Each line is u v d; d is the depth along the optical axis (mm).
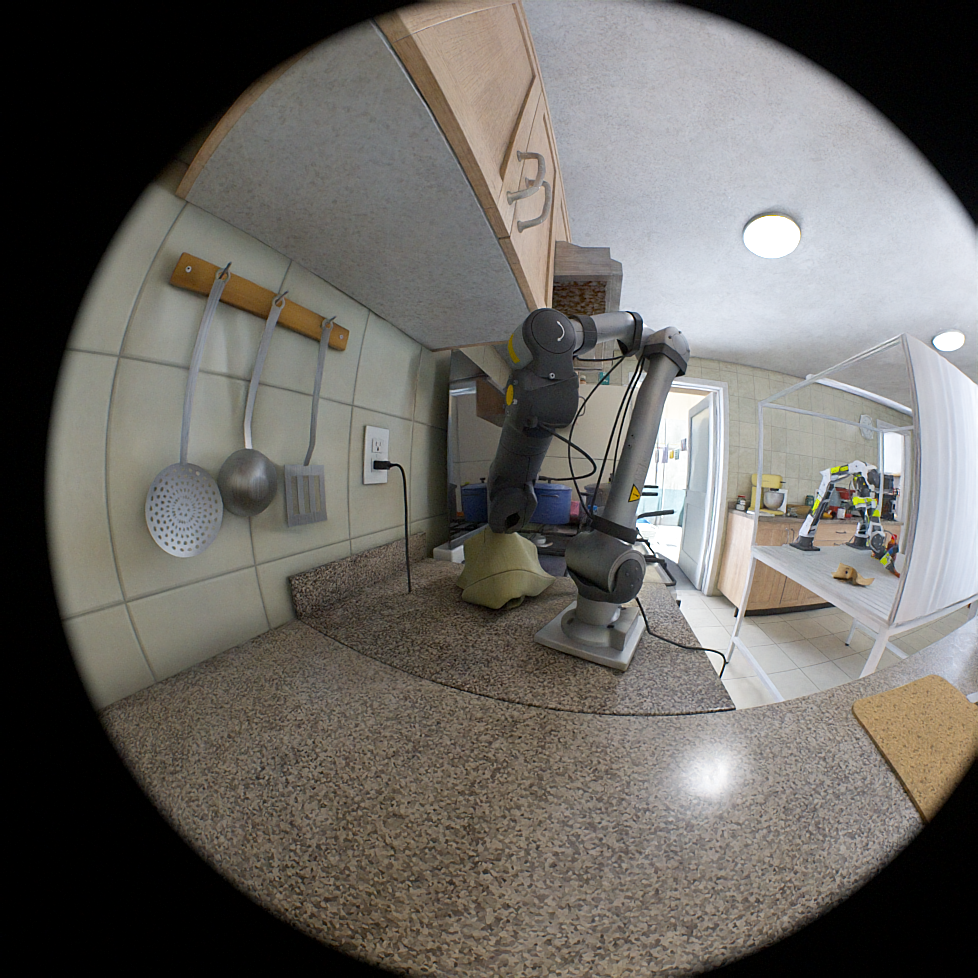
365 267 285
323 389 350
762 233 666
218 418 180
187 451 130
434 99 66
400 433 576
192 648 121
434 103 70
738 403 2241
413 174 148
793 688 965
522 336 273
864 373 1440
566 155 554
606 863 72
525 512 414
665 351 355
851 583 651
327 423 371
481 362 974
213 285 106
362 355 421
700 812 99
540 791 136
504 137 186
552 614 446
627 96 265
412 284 354
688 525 3181
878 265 446
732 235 791
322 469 349
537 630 393
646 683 269
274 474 250
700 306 1471
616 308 730
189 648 116
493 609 450
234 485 191
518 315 484
